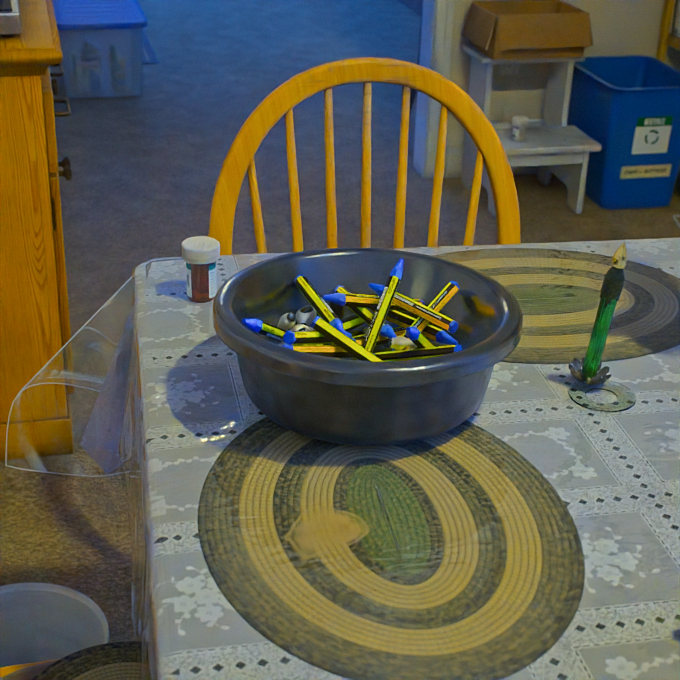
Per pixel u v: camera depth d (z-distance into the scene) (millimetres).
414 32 6096
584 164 3820
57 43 2205
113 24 4749
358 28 6138
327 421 1113
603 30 4067
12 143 2233
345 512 1048
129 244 3554
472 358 1086
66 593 1728
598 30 4063
